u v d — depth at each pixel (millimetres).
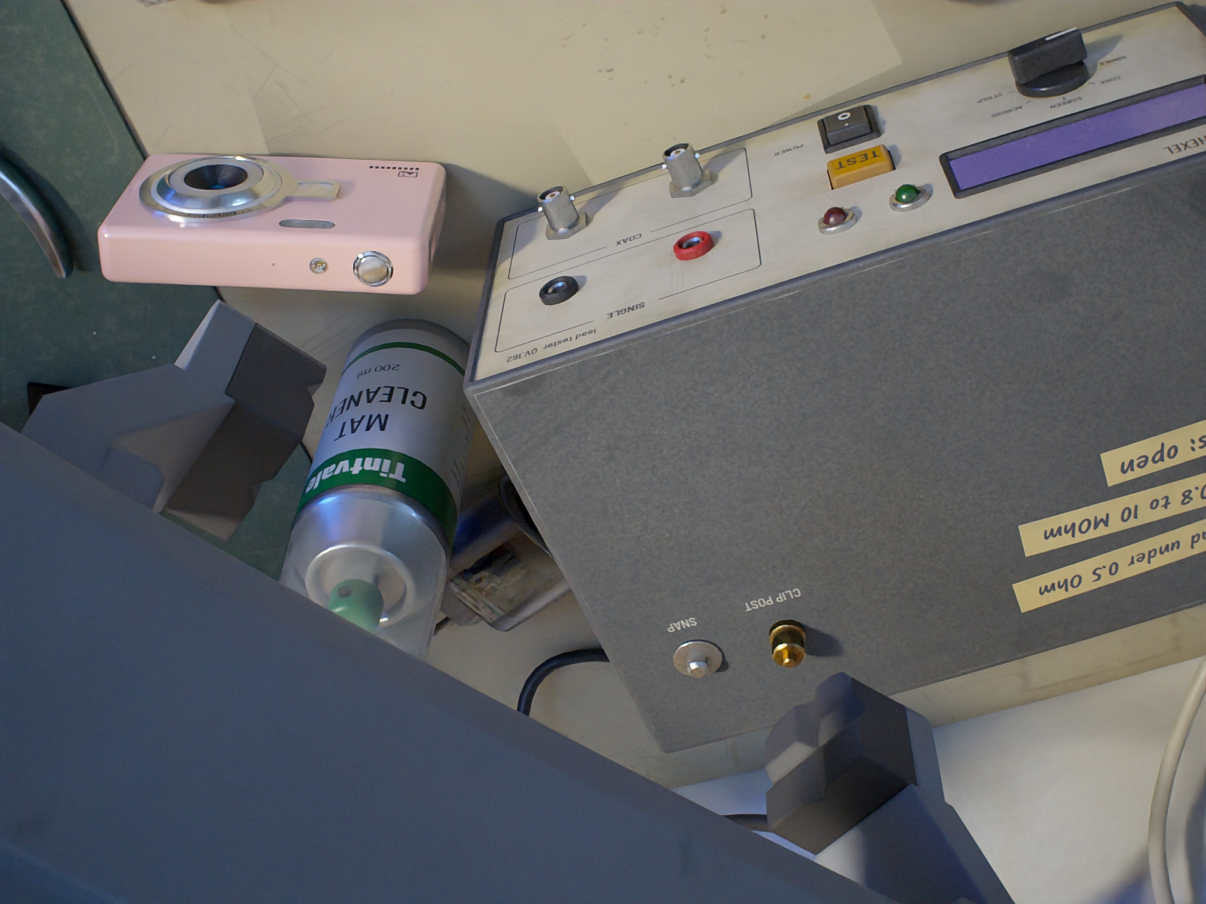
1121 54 406
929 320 374
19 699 97
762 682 450
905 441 396
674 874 126
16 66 455
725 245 403
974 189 372
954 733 610
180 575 115
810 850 186
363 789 111
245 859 100
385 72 456
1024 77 402
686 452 401
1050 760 578
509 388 392
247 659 113
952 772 593
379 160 470
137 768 99
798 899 133
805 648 441
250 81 459
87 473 118
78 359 521
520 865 116
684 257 405
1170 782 509
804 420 394
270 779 106
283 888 100
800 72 450
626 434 399
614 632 440
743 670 447
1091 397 385
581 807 125
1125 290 366
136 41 452
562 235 447
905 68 447
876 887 179
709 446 400
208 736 105
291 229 426
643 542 420
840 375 385
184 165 451
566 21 444
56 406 130
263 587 121
